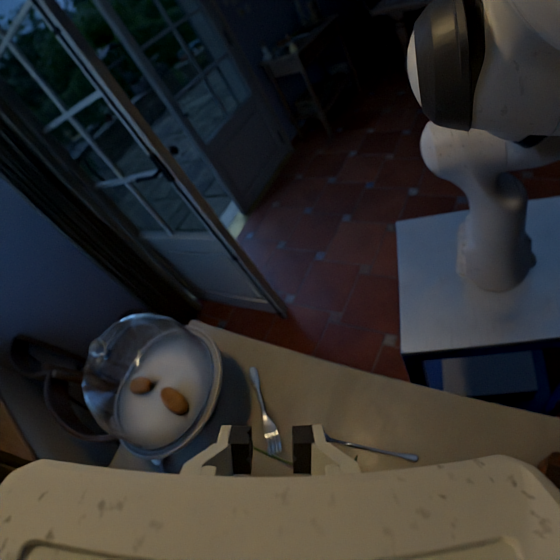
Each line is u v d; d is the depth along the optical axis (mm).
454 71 195
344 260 1992
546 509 82
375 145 2531
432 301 750
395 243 1907
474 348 655
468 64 184
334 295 1878
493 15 160
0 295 1334
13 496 89
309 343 1768
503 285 676
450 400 541
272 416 664
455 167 497
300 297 1969
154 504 97
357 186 2328
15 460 372
